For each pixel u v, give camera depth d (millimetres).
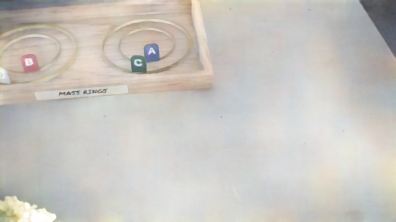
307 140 385
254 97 422
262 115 406
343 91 426
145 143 386
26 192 353
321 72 445
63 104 421
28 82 431
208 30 496
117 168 368
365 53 464
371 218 332
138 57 427
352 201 342
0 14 497
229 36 487
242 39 483
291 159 372
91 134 394
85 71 446
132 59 429
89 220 335
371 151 375
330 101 417
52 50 470
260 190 351
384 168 363
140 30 490
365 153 374
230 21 507
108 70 446
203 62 433
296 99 420
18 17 501
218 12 519
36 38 485
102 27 496
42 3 560
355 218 332
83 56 462
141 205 344
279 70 448
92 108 416
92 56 462
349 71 445
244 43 479
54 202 347
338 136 388
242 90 429
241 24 502
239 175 362
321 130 393
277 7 524
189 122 402
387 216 333
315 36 485
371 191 348
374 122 398
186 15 509
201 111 411
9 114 413
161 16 509
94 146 385
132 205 344
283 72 446
